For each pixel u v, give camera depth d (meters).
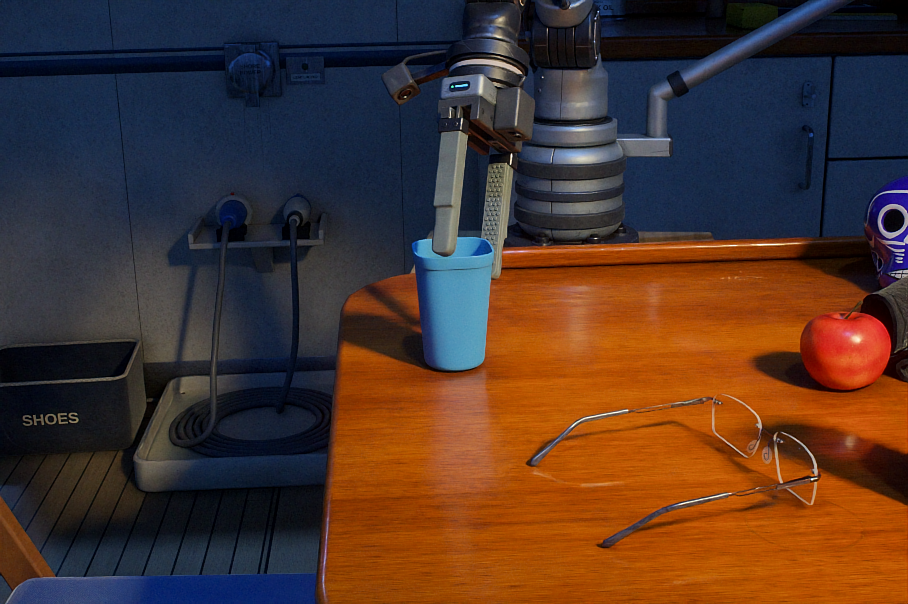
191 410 2.708
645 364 0.970
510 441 0.828
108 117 2.686
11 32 2.619
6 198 2.726
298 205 2.648
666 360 0.978
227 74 2.664
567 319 1.087
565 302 1.137
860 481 0.756
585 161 1.411
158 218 2.761
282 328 2.857
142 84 2.669
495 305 1.132
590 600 0.628
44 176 2.717
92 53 2.641
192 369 2.872
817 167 2.241
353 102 2.709
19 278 2.783
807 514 0.715
